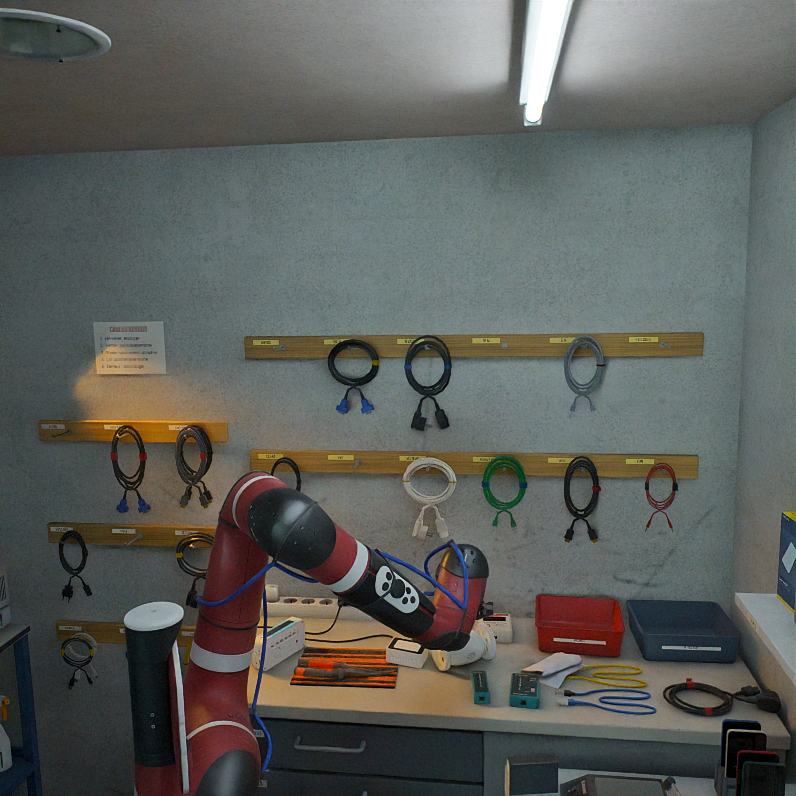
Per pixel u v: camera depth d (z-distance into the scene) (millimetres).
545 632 1916
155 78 1367
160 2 1000
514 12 1062
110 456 2176
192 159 2078
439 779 1717
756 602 1404
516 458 2054
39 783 2302
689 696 1720
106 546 2285
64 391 2230
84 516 2281
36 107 1571
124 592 2300
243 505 1231
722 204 1911
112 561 2290
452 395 2075
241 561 1299
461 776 1695
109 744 2385
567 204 1962
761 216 1812
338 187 2035
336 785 1740
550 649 1924
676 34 1173
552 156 1949
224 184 2076
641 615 2055
